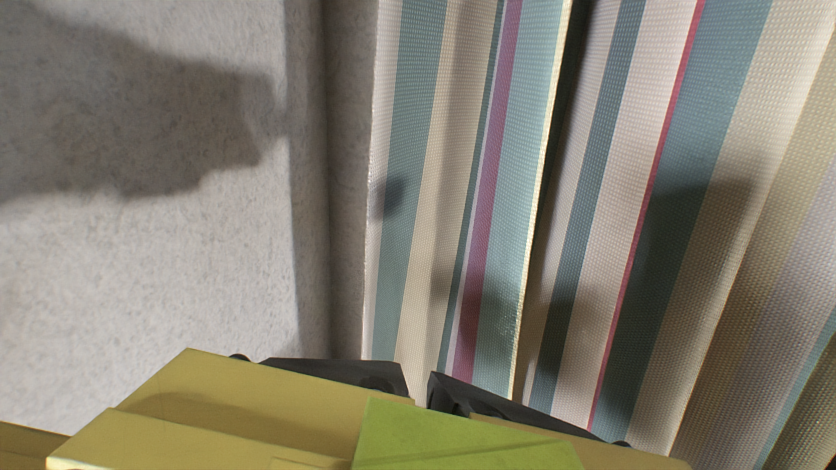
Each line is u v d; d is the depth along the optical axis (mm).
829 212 210
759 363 247
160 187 267
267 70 348
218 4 287
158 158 262
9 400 204
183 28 263
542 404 303
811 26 172
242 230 353
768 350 242
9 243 193
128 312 260
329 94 447
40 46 191
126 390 268
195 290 312
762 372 246
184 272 299
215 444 58
